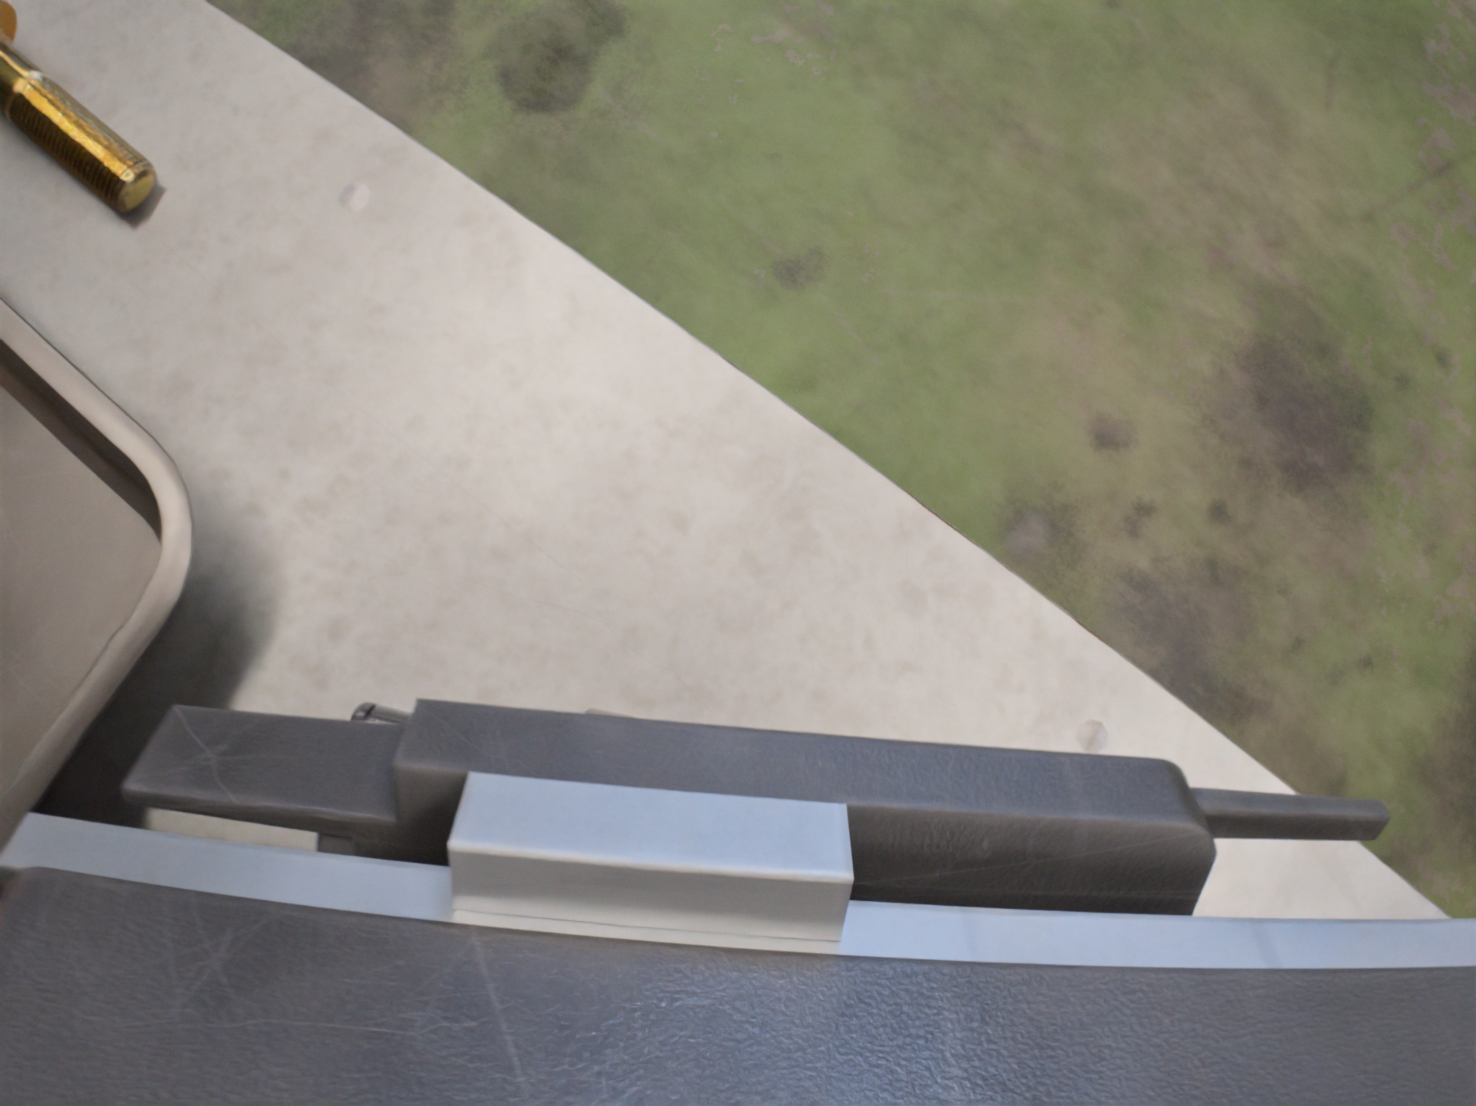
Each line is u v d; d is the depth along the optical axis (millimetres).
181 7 203
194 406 197
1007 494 1088
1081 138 1128
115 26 202
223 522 196
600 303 205
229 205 201
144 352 197
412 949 64
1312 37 1166
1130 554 1094
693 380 205
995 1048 63
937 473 1084
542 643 199
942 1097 60
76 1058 54
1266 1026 65
